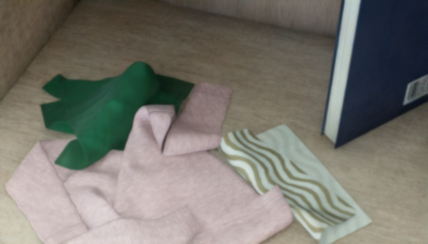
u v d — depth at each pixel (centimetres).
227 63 81.4
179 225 63.5
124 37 84.5
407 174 69.9
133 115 71.8
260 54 82.6
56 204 66.2
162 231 63.0
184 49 83.0
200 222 65.1
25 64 80.2
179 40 84.2
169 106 72.3
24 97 77.0
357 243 64.0
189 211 65.3
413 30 66.9
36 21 80.2
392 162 71.0
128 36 84.7
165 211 65.9
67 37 84.5
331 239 64.1
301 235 64.6
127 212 64.6
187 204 66.7
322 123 72.3
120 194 65.3
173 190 67.3
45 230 64.1
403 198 67.7
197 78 79.5
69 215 65.1
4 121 74.4
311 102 77.0
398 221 65.7
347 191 68.3
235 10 87.1
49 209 65.9
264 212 65.0
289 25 86.0
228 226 64.6
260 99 77.2
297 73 80.3
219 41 84.2
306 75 80.1
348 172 70.0
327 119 71.8
